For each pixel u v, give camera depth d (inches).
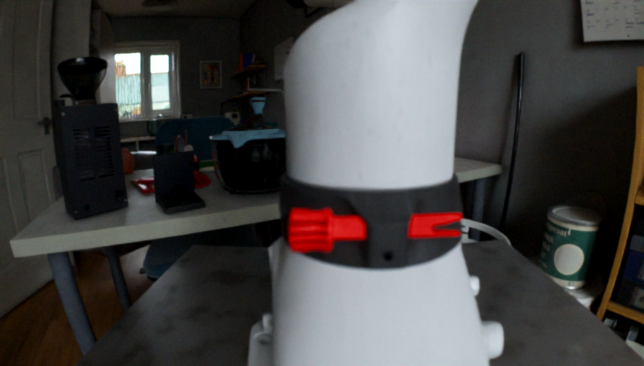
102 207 22.54
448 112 6.18
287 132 7.18
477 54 45.07
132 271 68.60
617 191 28.19
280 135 27.08
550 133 36.21
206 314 10.39
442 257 5.96
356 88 5.63
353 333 4.90
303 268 6.19
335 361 4.63
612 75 26.93
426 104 5.75
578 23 29.41
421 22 5.35
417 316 4.99
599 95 29.02
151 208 24.60
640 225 19.33
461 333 4.88
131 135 148.28
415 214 5.61
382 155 5.80
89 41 72.69
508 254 14.07
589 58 29.25
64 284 19.91
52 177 62.38
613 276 21.25
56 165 63.97
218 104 169.04
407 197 5.73
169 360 7.86
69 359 36.16
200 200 25.07
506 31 39.53
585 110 31.11
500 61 41.58
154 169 24.41
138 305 10.54
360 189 6.06
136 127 148.96
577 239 25.53
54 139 68.94
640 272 18.99
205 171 42.24
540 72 36.07
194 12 146.72
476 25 44.05
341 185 6.10
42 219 20.63
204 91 163.89
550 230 28.70
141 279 65.16
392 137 5.73
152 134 144.10
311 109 6.18
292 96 6.64
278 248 8.16
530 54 36.89
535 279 11.39
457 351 4.62
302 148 6.56
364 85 5.58
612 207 28.88
